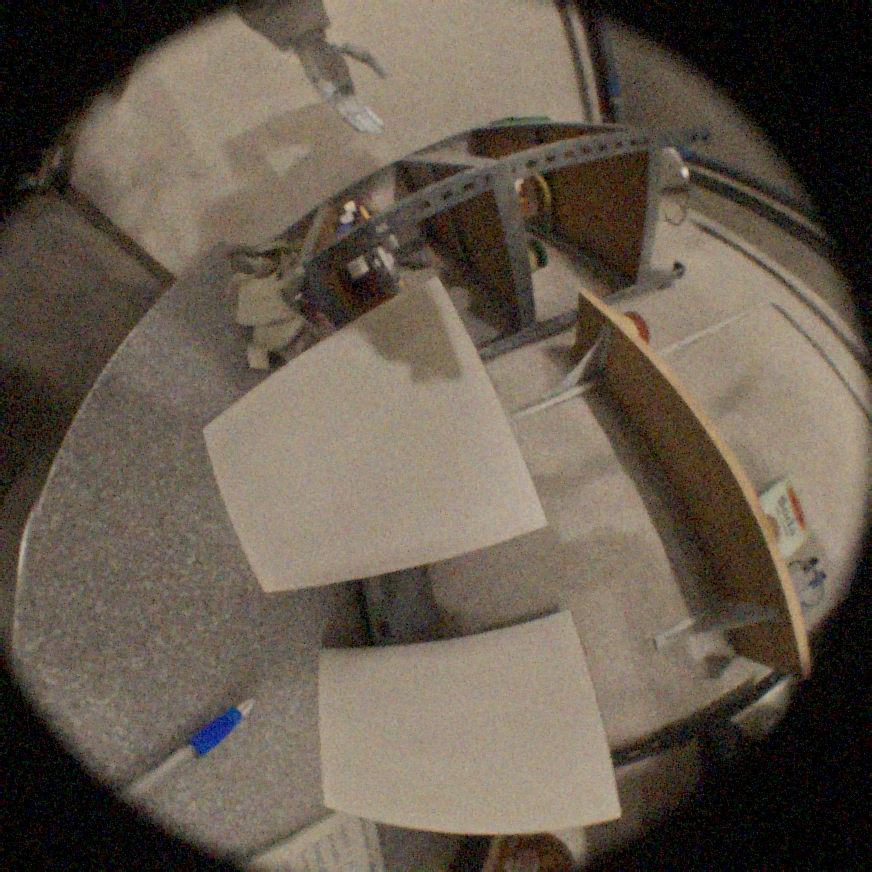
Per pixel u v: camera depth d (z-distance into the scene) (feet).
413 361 0.437
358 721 0.449
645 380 1.114
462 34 1.067
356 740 0.414
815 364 0.674
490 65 1.428
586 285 2.018
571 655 0.383
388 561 0.473
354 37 1.039
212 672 0.349
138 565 0.333
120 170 1.350
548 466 1.560
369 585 0.907
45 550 0.180
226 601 0.472
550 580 1.268
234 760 0.249
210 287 0.769
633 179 1.018
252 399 0.541
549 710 0.329
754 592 0.503
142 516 0.381
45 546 0.182
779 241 0.828
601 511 1.300
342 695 0.510
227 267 0.888
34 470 1.039
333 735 0.437
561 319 1.985
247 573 0.561
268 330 0.934
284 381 0.513
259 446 0.540
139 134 1.125
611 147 0.741
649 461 1.267
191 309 0.665
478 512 0.422
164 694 0.241
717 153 0.872
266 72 1.181
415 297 0.430
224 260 0.878
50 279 1.215
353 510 0.483
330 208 2.500
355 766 0.364
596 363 1.517
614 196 1.286
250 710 0.359
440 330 0.422
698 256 1.533
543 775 0.239
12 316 0.828
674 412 0.958
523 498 0.402
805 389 0.722
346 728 0.443
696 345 1.332
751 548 0.548
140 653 0.251
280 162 2.222
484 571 1.454
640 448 1.323
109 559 0.285
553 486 1.494
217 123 1.510
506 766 0.280
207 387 0.661
